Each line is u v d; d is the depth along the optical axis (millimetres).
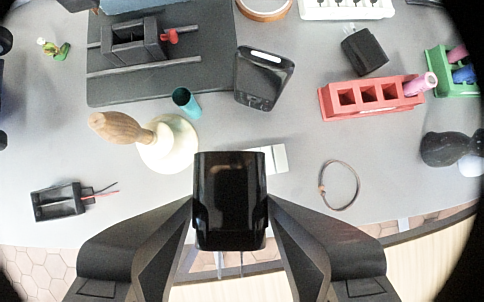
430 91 291
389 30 301
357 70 287
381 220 281
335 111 266
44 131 315
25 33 333
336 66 300
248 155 124
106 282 63
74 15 329
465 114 285
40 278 1177
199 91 293
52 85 320
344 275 63
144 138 211
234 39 296
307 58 303
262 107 279
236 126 301
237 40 310
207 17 301
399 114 291
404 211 280
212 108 304
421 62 294
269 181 293
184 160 289
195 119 304
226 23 298
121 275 64
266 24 310
